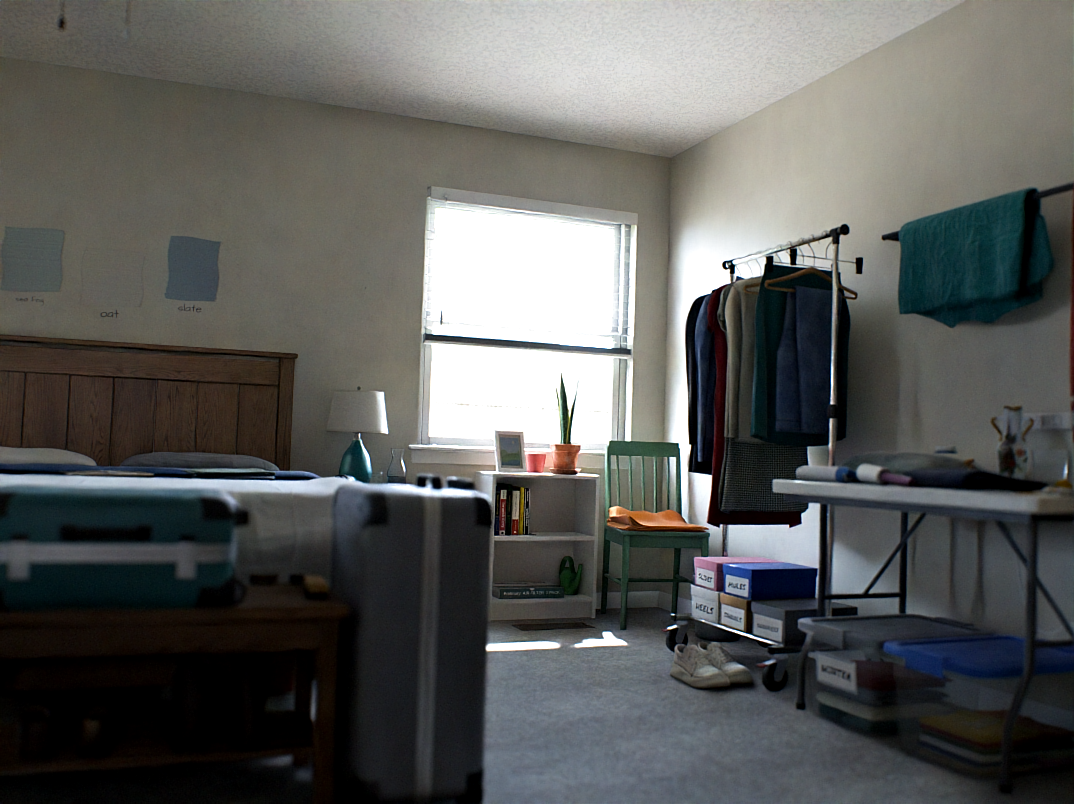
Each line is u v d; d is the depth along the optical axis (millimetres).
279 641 2111
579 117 4782
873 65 3845
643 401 5273
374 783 2062
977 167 3323
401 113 4807
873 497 2814
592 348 5156
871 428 3769
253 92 4569
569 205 5111
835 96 4062
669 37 3821
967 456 3310
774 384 3682
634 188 5291
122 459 4274
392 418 4774
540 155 5097
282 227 4609
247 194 4554
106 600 1924
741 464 3872
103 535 1891
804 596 3761
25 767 1938
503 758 2566
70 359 4198
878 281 3769
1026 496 2315
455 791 2129
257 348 4552
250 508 2479
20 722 1997
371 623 2075
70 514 1902
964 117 3386
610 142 5152
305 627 2132
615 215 5206
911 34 3649
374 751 2065
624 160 5274
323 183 4684
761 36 3777
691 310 4040
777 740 2806
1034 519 2341
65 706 2881
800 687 3165
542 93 4476
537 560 5003
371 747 2064
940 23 3510
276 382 4513
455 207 4907
